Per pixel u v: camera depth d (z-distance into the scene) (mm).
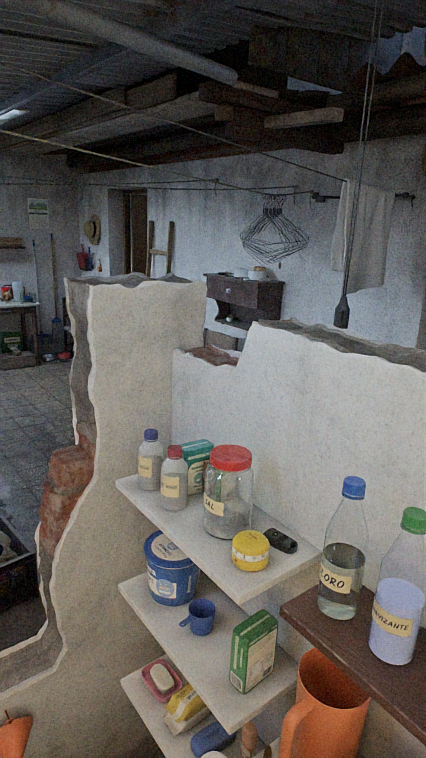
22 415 4421
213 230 4094
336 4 1867
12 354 5786
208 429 1188
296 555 922
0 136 5208
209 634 1112
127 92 3078
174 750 1177
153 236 4867
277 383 967
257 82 3658
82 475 1227
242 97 2424
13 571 2221
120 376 1192
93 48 2294
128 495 1114
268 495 1043
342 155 2982
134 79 2991
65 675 1342
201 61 1909
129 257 5852
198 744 1160
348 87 2544
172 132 4171
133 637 1460
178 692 1229
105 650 1406
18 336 6022
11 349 5757
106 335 1140
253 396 1032
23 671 1308
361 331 3070
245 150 3871
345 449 855
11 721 1218
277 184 3442
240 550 868
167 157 4741
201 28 2110
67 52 2397
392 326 2890
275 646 1003
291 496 986
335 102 2641
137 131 3952
